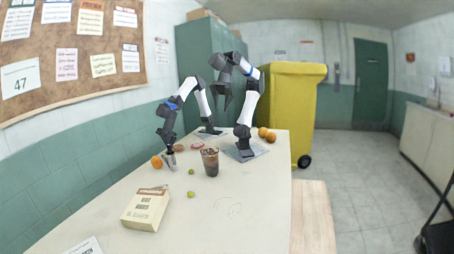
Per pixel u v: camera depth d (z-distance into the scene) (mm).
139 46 1113
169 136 815
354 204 1100
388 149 1824
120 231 369
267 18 2715
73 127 681
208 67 1542
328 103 2900
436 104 902
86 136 772
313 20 2455
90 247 273
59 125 588
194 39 1490
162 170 743
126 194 554
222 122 1796
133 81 1114
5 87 215
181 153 921
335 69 2603
